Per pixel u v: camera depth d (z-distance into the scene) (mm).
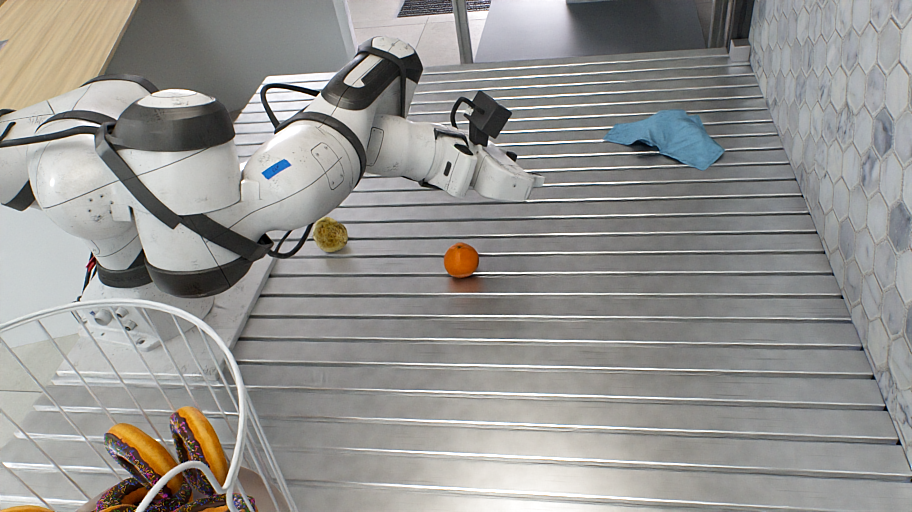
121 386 1039
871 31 865
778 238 1075
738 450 813
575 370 942
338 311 1084
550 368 947
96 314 1073
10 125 831
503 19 3201
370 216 1262
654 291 1025
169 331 1063
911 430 768
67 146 688
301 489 853
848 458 787
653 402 890
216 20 3087
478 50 2986
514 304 1044
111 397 1011
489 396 930
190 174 644
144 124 625
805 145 1128
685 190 1196
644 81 1508
